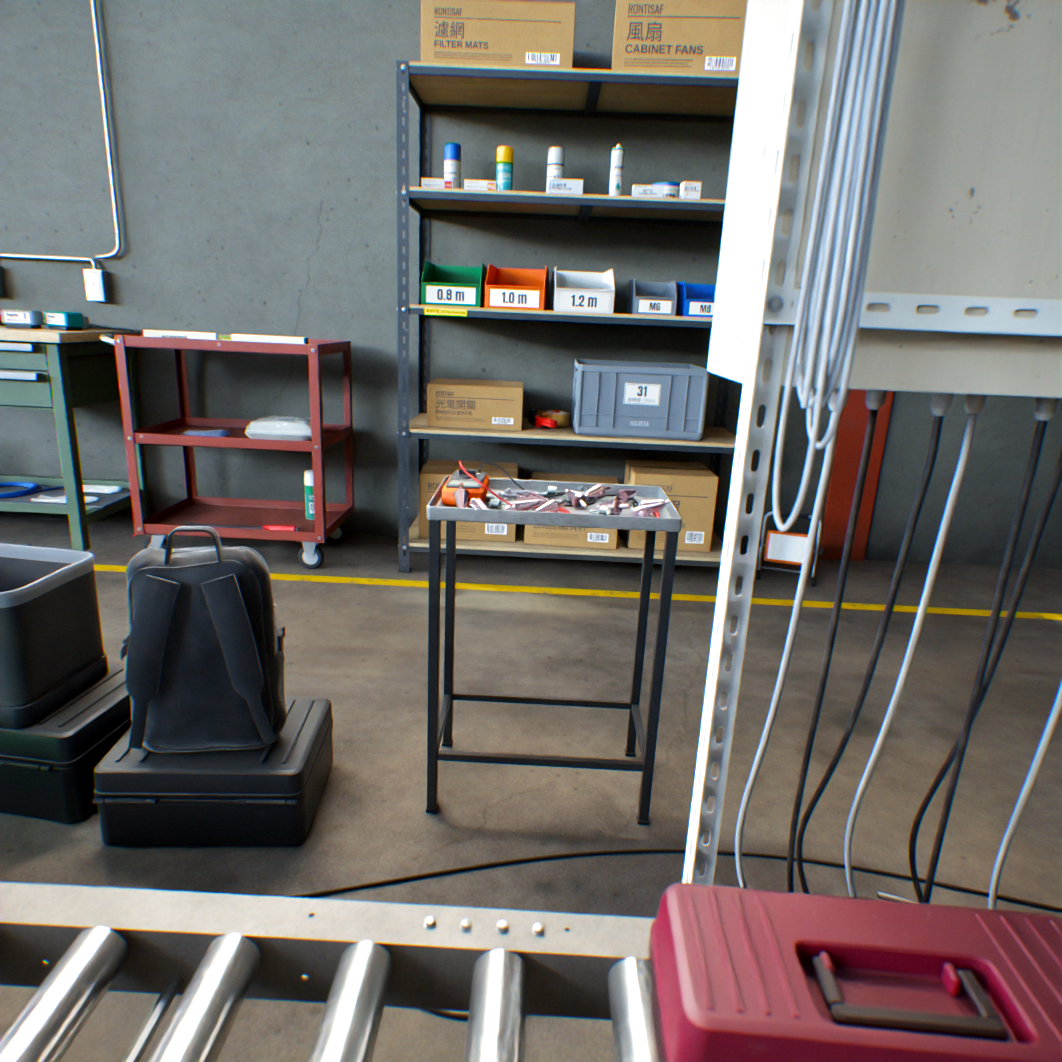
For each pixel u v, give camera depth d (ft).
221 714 4.422
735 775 5.562
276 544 10.451
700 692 6.790
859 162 2.004
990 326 2.612
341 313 10.225
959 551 10.900
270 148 9.681
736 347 2.826
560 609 8.577
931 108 2.447
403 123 9.555
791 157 2.491
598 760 4.880
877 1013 1.870
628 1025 2.481
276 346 8.642
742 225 2.830
